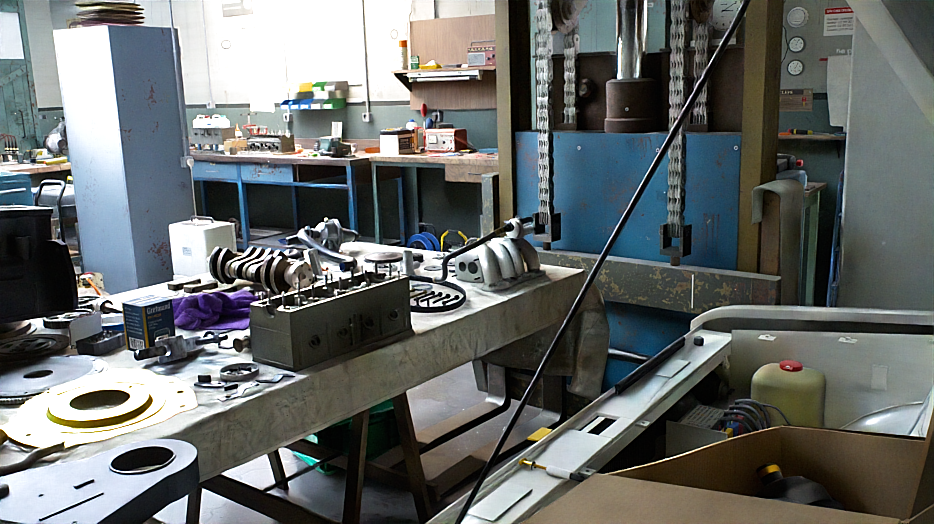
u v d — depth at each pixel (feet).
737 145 9.004
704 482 3.228
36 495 4.091
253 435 5.667
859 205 8.557
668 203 9.349
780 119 16.403
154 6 26.367
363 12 21.700
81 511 3.921
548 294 8.532
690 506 2.344
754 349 6.819
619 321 10.348
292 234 23.592
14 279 6.885
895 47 2.053
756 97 8.733
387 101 21.826
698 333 7.092
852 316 6.503
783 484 3.322
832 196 16.130
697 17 9.028
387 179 21.231
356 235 10.734
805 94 16.012
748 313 6.962
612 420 5.685
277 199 24.855
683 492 2.432
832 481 3.596
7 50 28.275
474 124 20.441
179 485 4.324
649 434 6.279
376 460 9.746
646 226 9.876
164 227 17.892
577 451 4.930
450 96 20.528
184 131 18.085
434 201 21.573
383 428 10.661
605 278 9.980
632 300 9.797
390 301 6.962
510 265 8.565
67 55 17.363
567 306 8.838
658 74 10.114
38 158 20.828
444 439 10.272
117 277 17.853
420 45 20.748
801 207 9.066
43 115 29.295
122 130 16.880
